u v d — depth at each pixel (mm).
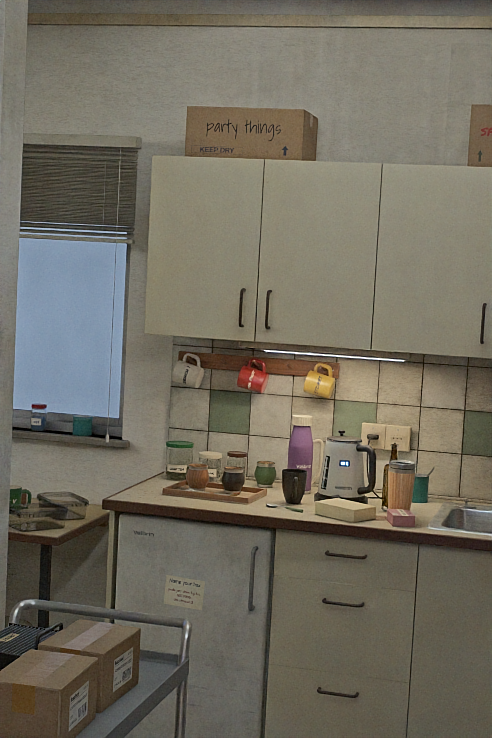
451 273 4271
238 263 4452
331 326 4385
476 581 4051
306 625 4200
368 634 4150
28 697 2407
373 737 4170
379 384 4680
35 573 5088
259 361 4730
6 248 3017
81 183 4846
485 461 4604
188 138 4498
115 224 4820
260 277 4435
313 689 4210
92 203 4841
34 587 5093
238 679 4280
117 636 2730
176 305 4519
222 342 4818
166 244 4512
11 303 3064
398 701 4141
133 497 4380
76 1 4878
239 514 4206
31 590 5097
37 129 4954
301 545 4186
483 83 4522
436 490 4655
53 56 4917
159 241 4518
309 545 4179
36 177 4887
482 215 4232
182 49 4787
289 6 4675
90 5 4865
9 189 3010
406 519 4132
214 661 4297
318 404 4742
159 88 4820
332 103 4661
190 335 4514
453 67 4544
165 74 4811
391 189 4301
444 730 4110
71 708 2453
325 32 4649
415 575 4098
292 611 4209
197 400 4859
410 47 4577
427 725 4122
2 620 3145
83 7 4873
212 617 4287
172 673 2821
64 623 5071
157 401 4909
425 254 4288
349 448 4403
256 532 4229
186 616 4310
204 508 4260
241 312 4425
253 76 4727
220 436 4846
